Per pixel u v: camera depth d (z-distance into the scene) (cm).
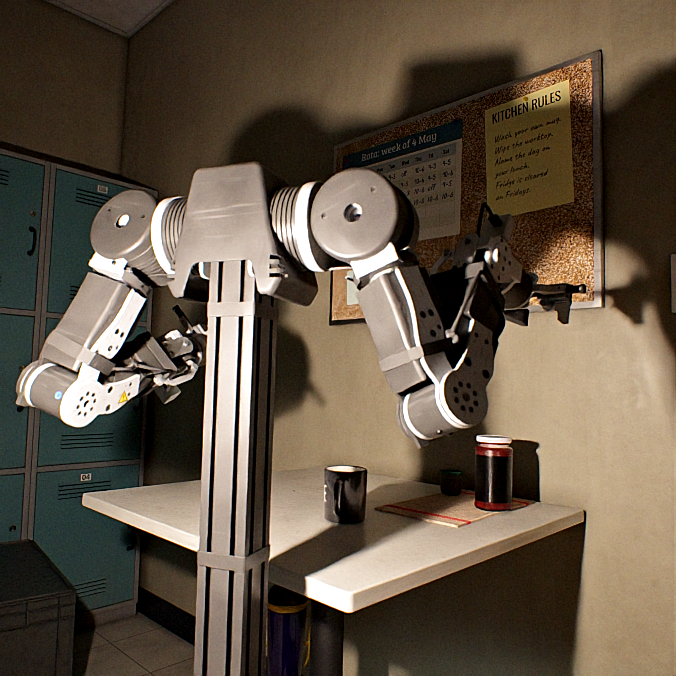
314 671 117.3
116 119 288.6
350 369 171.2
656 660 110.4
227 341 67.6
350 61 180.5
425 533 98.4
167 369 79.8
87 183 231.9
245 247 64.8
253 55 216.8
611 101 123.9
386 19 171.1
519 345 134.8
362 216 61.0
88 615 226.7
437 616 144.7
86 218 231.2
